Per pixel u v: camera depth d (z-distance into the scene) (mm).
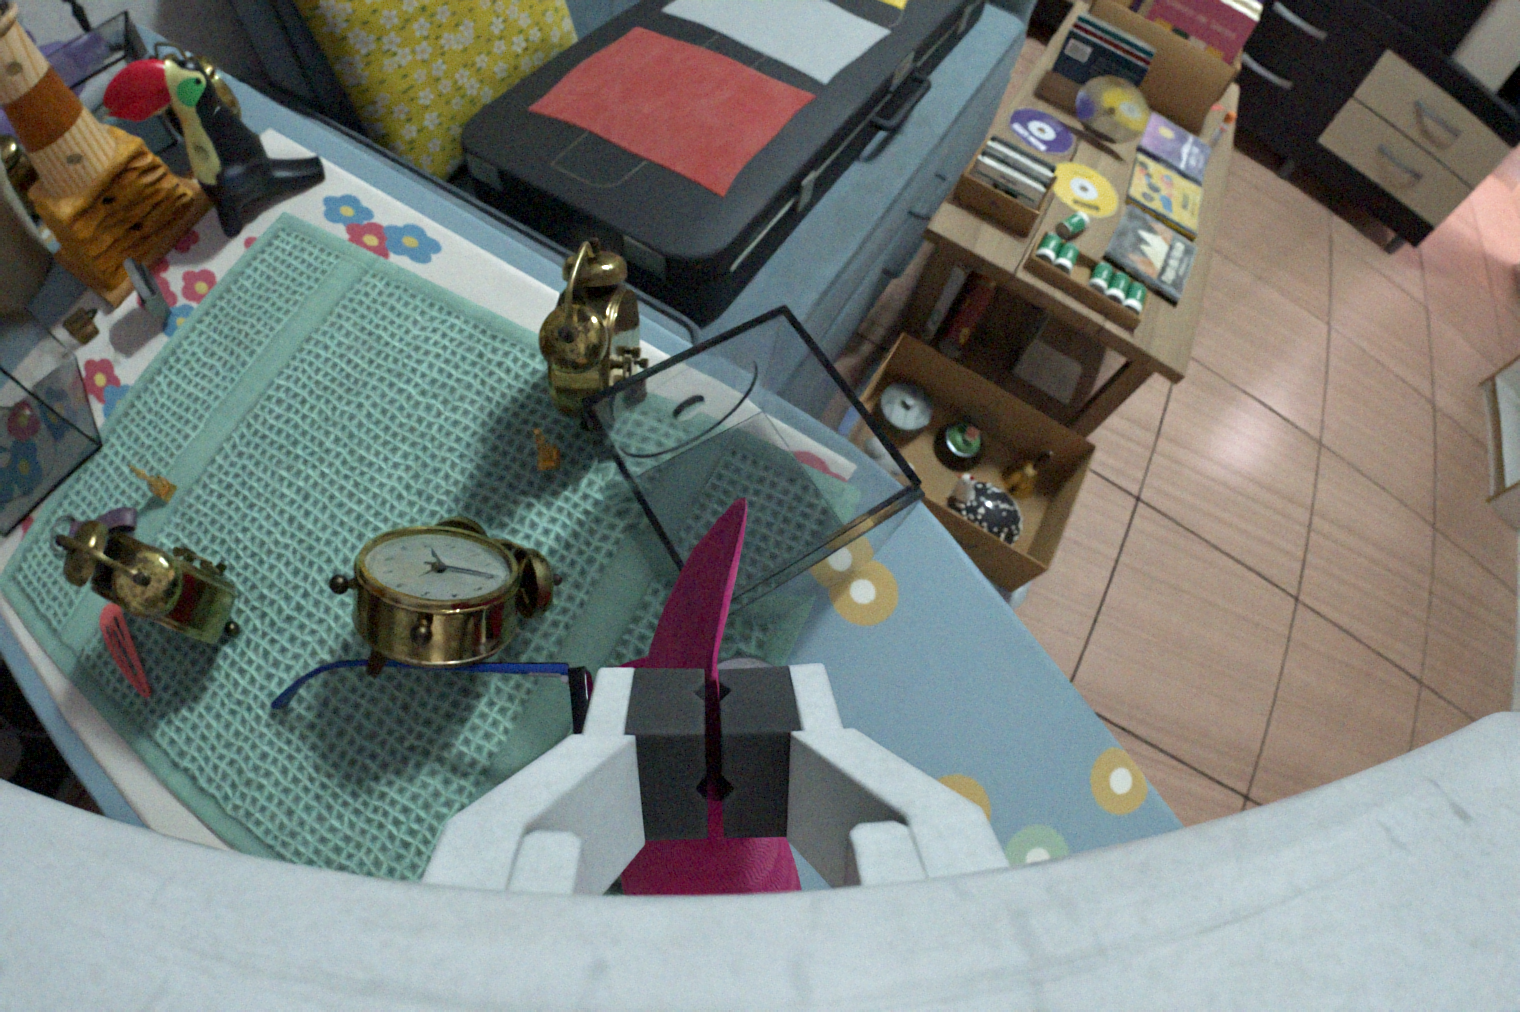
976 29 1270
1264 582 1196
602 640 250
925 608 270
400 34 732
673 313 647
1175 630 1139
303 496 264
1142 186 978
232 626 229
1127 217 937
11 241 270
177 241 325
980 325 1241
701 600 133
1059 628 1130
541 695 238
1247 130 1803
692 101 868
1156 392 1391
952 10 1060
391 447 278
